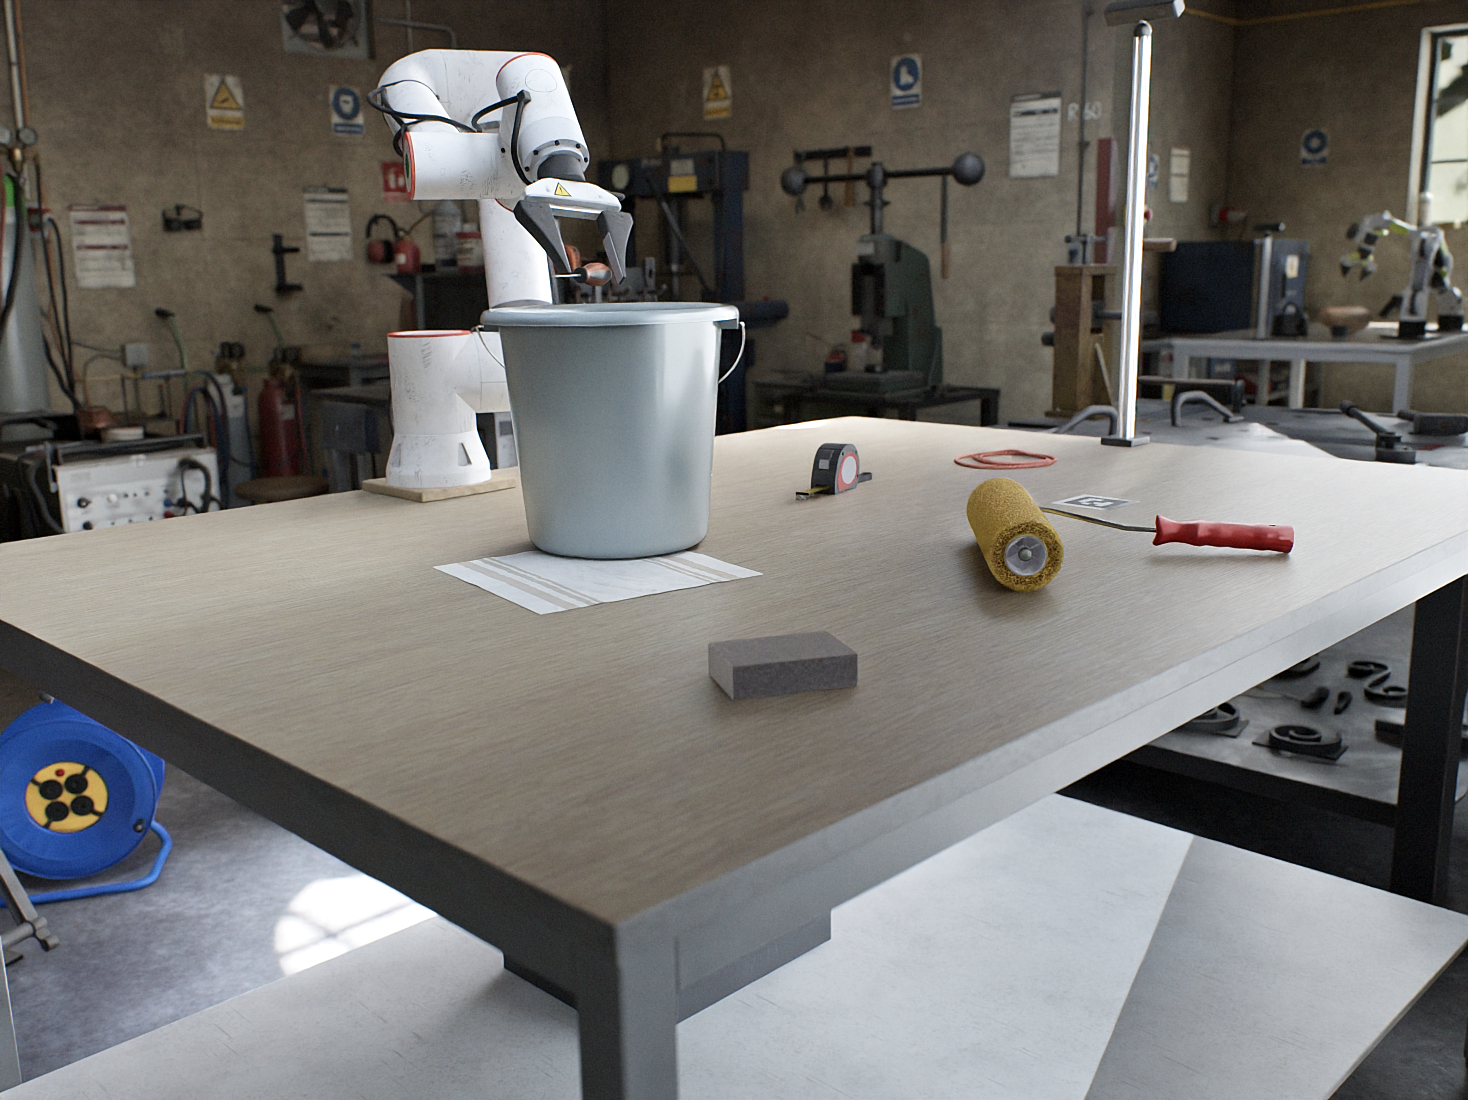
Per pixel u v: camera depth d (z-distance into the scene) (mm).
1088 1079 1688
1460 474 1950
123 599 1372
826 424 2662
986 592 1332
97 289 5014
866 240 5006
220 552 1587
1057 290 3410
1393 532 1570
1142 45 2168
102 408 4440
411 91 1839
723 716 989
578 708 1013
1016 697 1018
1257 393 7076
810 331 6002
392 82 1899
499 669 1113
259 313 5482
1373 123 7245
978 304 5389
